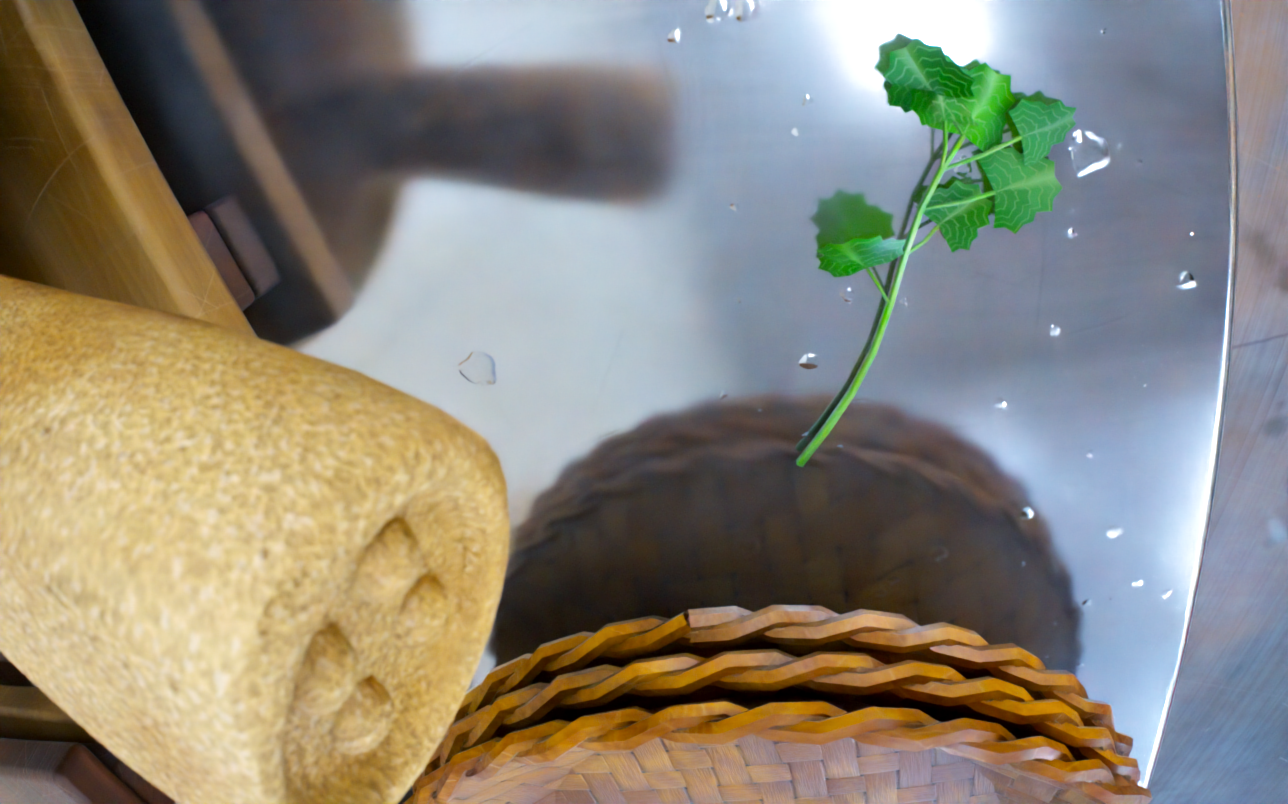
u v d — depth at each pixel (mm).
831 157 130
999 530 165
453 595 76
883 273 139
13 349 58
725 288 146
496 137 136
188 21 131
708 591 187
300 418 51
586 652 156
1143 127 116
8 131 120
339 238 152
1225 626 1271
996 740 124
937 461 158
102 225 128
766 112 127
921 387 150
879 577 177
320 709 54
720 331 150
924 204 127
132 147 127
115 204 125
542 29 125
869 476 163
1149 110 115
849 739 167
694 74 126
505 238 147
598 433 167
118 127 125
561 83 130
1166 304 132
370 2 126
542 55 128
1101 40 111
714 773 181
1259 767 1491
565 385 162
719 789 185
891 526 169
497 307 155
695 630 151
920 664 133
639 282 148
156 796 185
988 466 157
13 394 53
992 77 115
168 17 130
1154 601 170
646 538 180
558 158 137
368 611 62
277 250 155
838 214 135
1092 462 152
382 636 65
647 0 120
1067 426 149
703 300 148
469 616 77
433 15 126
